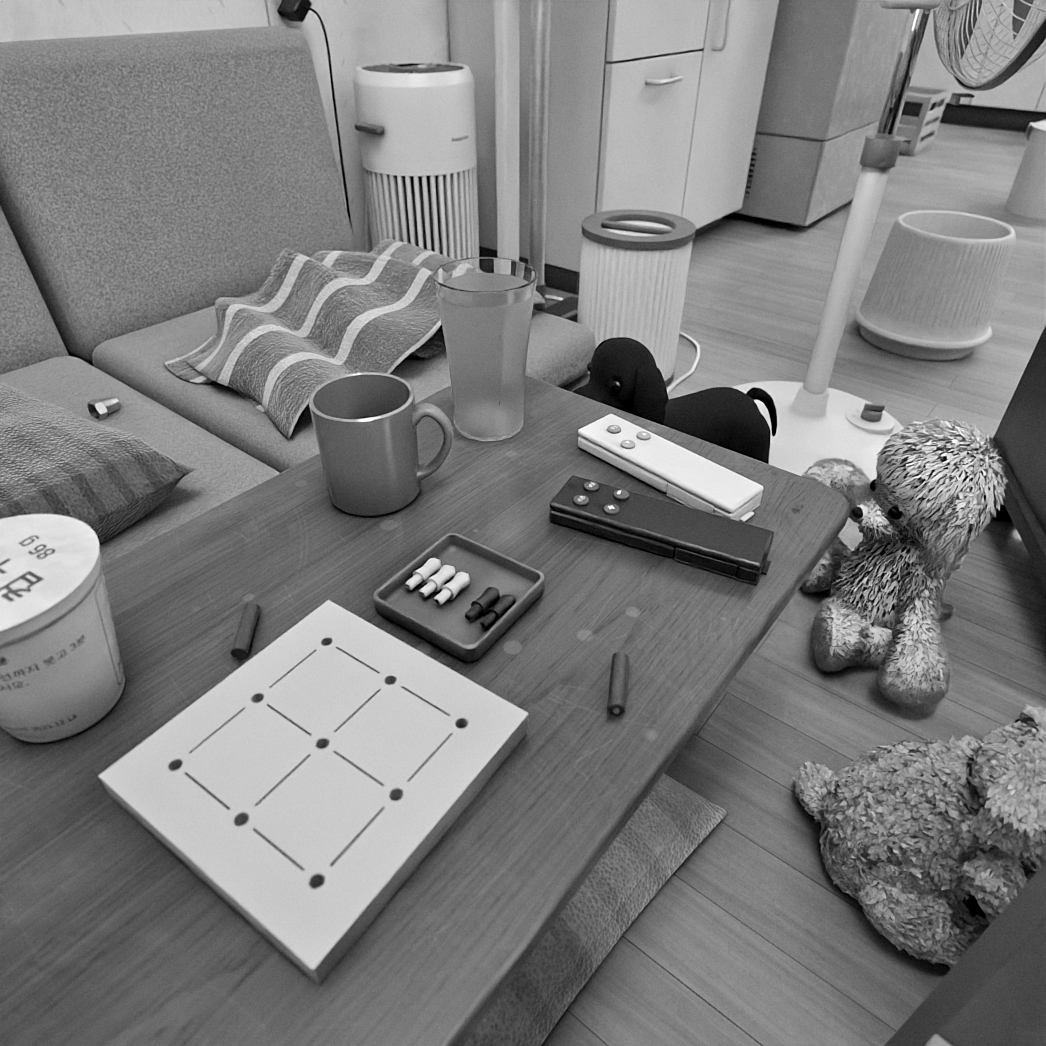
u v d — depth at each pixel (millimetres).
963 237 1571
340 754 399
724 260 2053
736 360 1535
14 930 343
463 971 330
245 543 571
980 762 525
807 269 1997
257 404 971
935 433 744
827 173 2187
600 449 664
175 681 461
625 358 859
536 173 1376
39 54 1008
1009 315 1744
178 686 458
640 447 650
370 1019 315
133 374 1071
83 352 1156
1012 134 3623
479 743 405
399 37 1610
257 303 1085
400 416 556
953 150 3299
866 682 849
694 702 451
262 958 334
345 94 1560
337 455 563
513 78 1328
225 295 1293
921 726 800
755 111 2076
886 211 2473
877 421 1242
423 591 511
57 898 354
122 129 1103
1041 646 895
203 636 492
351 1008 318
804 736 789
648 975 601
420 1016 316
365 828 365
